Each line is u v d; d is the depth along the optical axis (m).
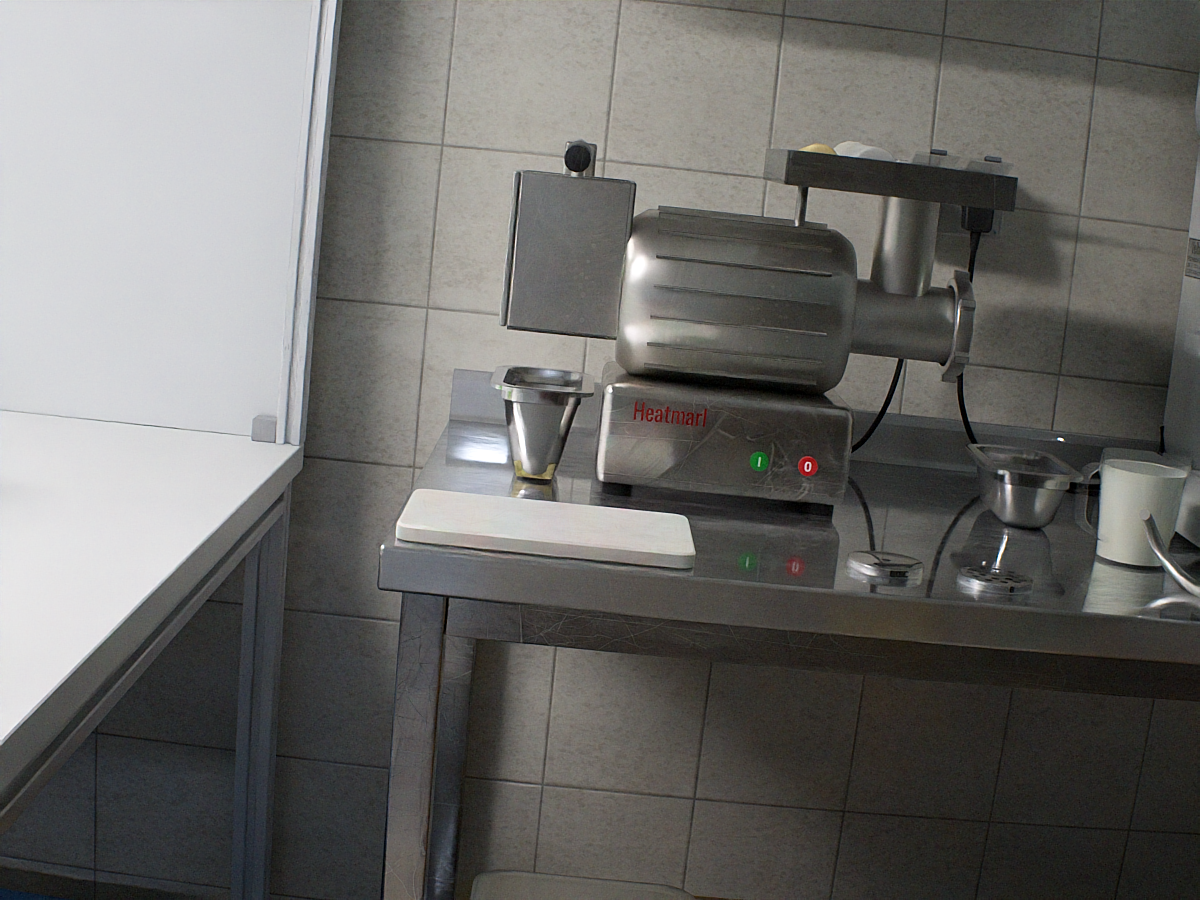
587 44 2.078
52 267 2.014
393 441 2.162
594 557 1.484
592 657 2.209
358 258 2.123
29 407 2.043
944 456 2.143
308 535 2.183
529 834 2.251
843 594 1.469
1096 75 2.080
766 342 1.751
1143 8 2.065
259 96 1.978
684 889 2.264
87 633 1.228
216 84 1.975
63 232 2.007
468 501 1.600
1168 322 2.132
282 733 2.228
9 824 1.053
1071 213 2.110
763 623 1.473
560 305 1.778
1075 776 2.236
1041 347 2.139
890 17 2.070
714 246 1.753
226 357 2.030
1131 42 2.072
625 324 1.757
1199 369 1.965
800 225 1.807
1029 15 2.068
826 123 2.093
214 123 1.983
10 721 1.034
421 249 2.121
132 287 2.017
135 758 2.236
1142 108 2.087
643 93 2.088
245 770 2.062
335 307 2.134
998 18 2.069
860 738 2.227
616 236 1.766
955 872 2.260
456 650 2.142
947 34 2.073
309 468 2.168
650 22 2.073
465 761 2.169
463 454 1.909
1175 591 1.586
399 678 1.503
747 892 2.264
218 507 1.667
